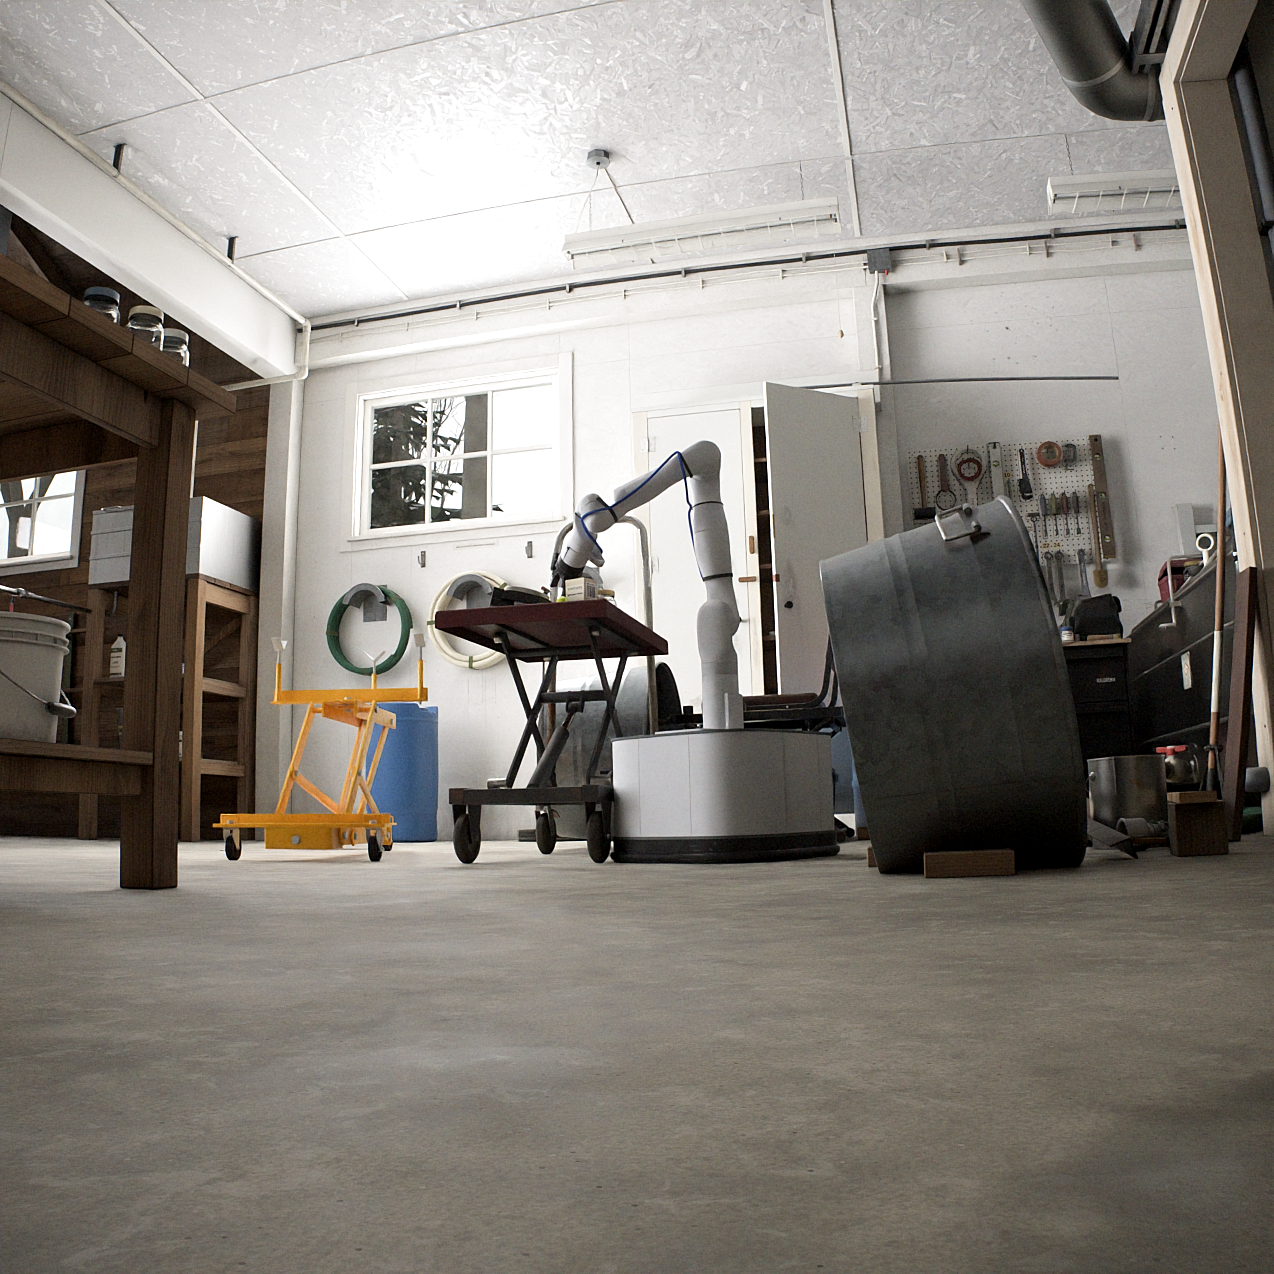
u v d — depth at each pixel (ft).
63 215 13.909
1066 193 14.382
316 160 14.981
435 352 19.822
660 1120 1.298
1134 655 14.656
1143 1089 1.295
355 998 2.228
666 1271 0.837
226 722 19.705
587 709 12.186
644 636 10.047
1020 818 5.538
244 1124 1.258
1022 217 17.006
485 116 14.213
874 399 16.575
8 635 5.046
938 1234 0.887
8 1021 1.829
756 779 8.172
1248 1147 1.032
